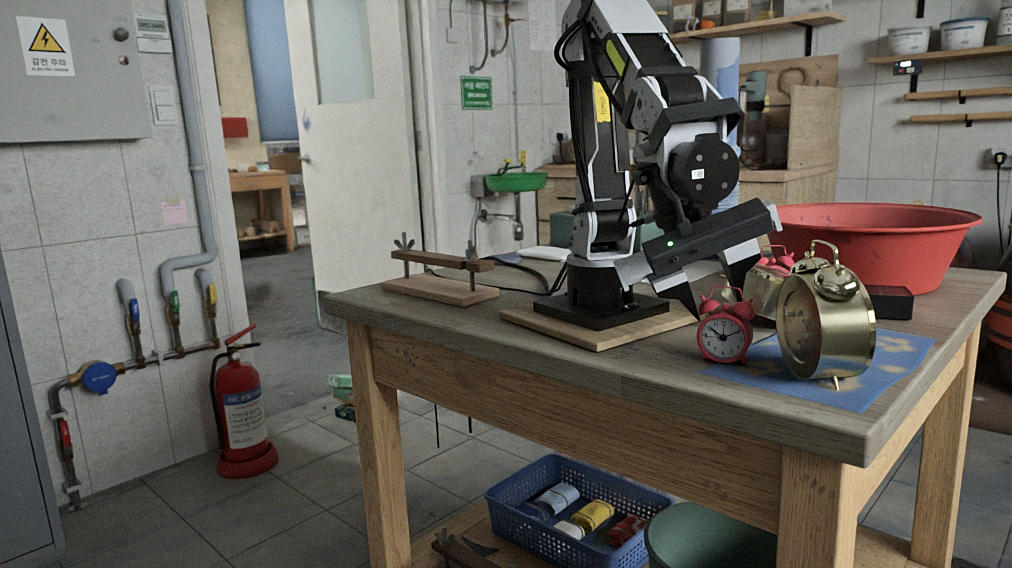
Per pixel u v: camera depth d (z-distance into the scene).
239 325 2.358
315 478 2.131
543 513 1.405
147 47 2.015
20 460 1.653
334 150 3.375
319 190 3.543
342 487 2.069
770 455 0.680
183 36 2.067
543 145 3.450
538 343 0.860
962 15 2.547
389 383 1.149
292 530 1.851
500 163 3.233
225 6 6.340
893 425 0.634
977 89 2.513
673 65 0.718
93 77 1.843
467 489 2.026
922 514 1.227
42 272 1.913
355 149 3.251
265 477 2.151
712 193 0.640
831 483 0.631
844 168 2.941
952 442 1.169
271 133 6.803
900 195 2.810
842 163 2.943
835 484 0.628
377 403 1.195
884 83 2.771
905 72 2.531
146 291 2.125
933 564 1.230
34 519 1.691
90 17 1.820
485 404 0.980
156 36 2.032
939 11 2.594
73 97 1.815
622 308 0.895
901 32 2.546
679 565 1.047
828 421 0.604
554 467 1.542
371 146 3.159
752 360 0.765
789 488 0.661
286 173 6.584
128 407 2.129
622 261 0.750
